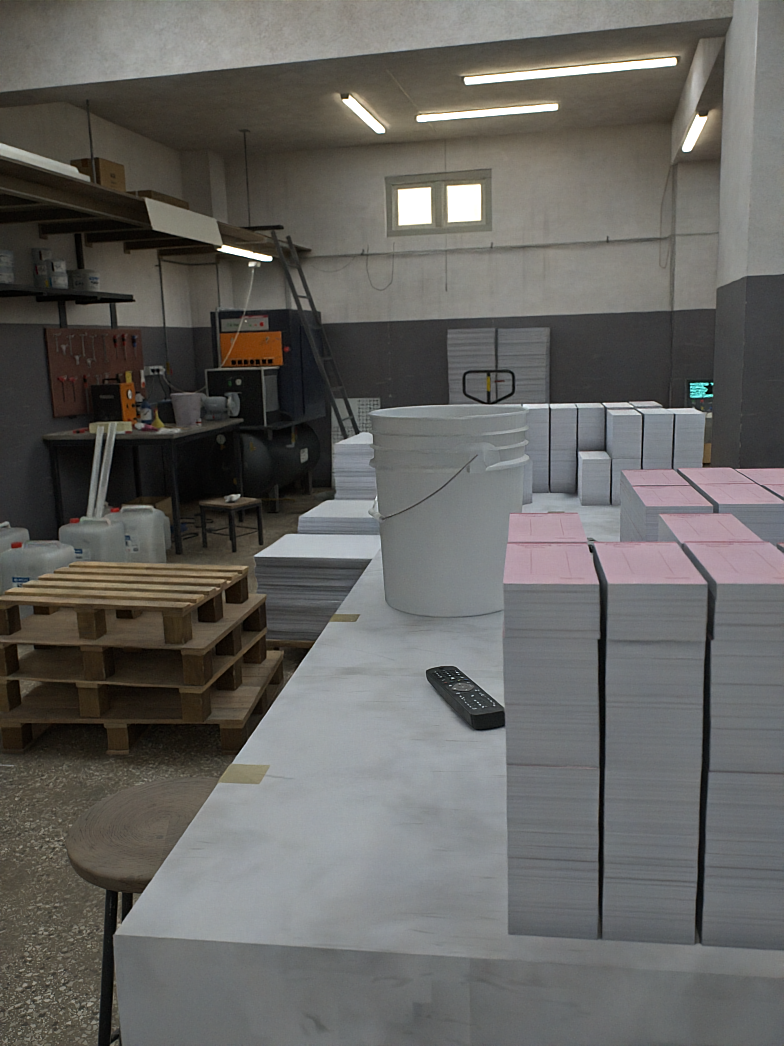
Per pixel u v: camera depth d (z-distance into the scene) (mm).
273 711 1261
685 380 7936
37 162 4602
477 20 4212
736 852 731
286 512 8083
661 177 8170
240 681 3582
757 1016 717
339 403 9201
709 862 736
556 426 2927
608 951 748
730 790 721
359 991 762
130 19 4559
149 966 789
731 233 3958
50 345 6652
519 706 733
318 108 7267
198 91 6683
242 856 904
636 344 8486
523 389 8047
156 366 8197
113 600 3306
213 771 3174
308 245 8977
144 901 835
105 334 7390
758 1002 715
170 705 3410
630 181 8232
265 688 3644
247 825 963
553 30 4150
